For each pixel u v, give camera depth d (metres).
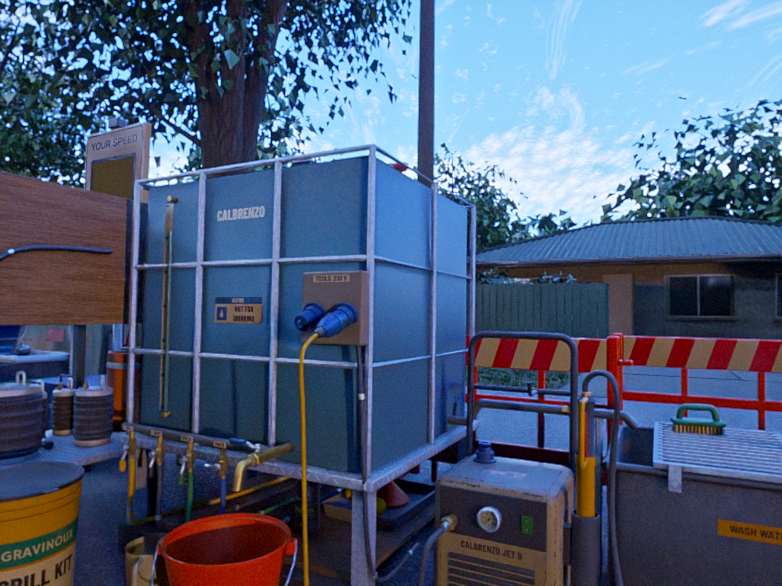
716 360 2.492
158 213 1.866
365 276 1.403
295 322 1.404
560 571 1.373
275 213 1.594
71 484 1.385
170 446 1.733
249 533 1.468
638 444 1.933
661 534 1.389
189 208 1.796
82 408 2.044
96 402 2.056
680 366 2.561
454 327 2.066
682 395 2.554
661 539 1.388
